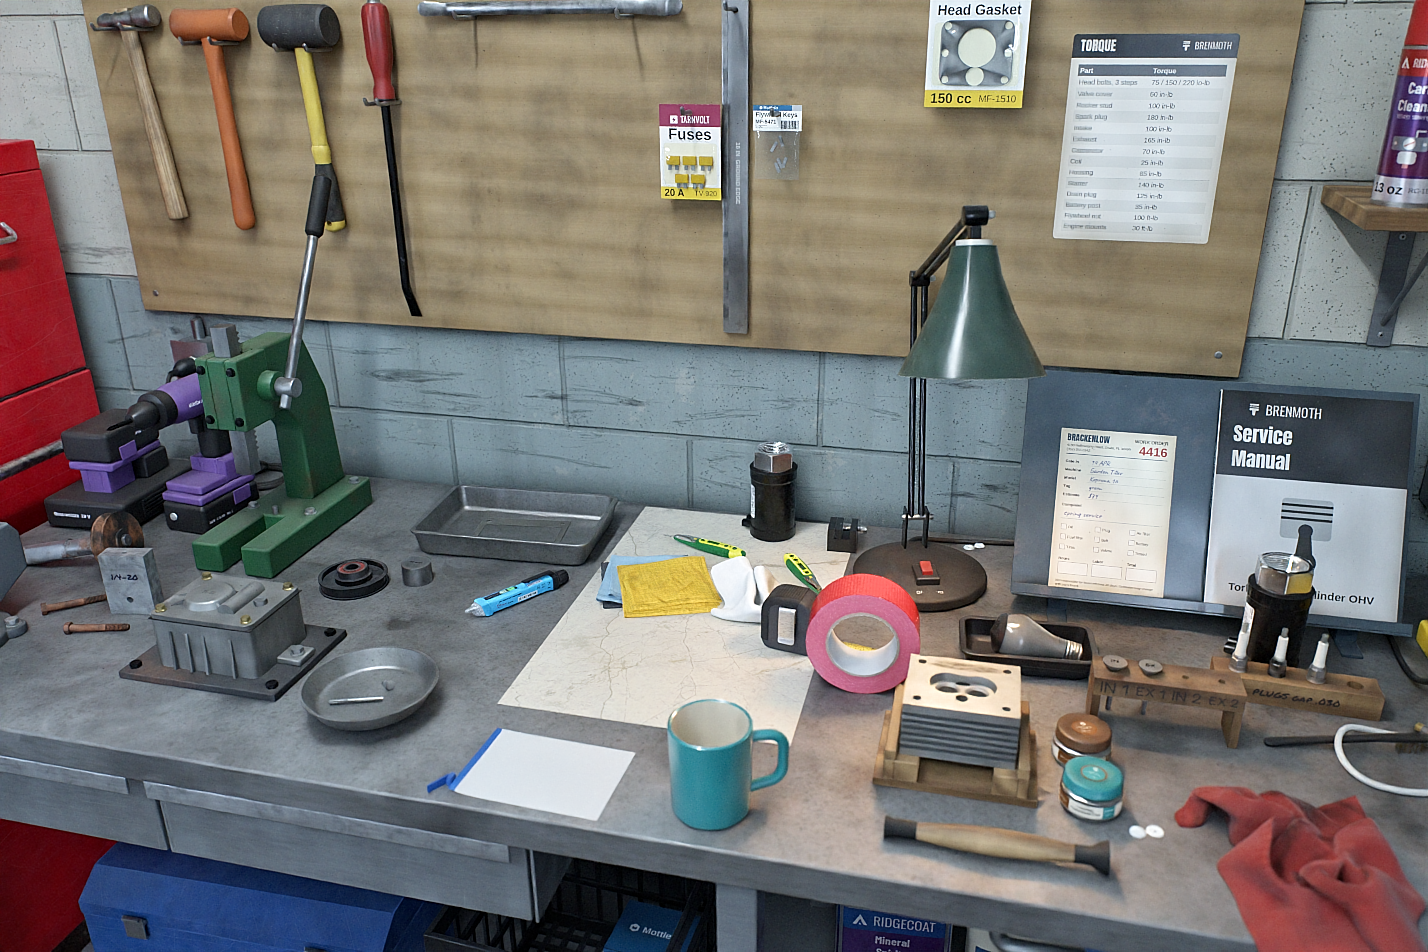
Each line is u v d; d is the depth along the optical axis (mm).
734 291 1582
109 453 1663
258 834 1231
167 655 1308
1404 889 954
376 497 1798
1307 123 1355
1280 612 1256
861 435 1645
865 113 1460
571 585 1515
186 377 1639
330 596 1487
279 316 1797
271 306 1794
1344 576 1350
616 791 1112
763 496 1608
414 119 1617
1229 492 1384
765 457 1590
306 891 1646
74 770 1228
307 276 1540
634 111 1534
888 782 1114
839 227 1523
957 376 1137
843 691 1273
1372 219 1198
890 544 1576
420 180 1649
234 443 1538
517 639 1385
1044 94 1399
